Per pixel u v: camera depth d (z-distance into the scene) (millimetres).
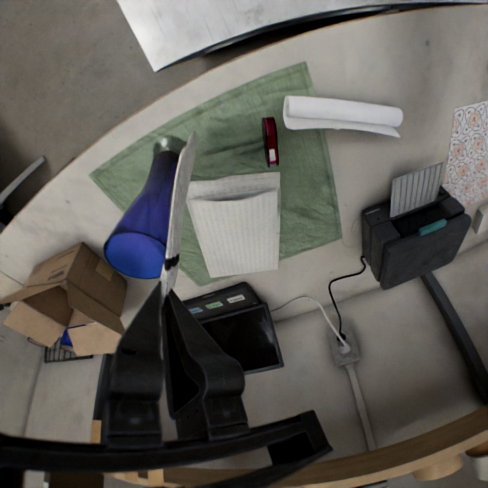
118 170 325
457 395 409
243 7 211
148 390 69
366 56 232
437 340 524
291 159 347
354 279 641
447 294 583
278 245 489
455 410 389
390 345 583
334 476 287
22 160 1017
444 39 197
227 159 338
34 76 721
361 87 265
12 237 383
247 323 611
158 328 101
